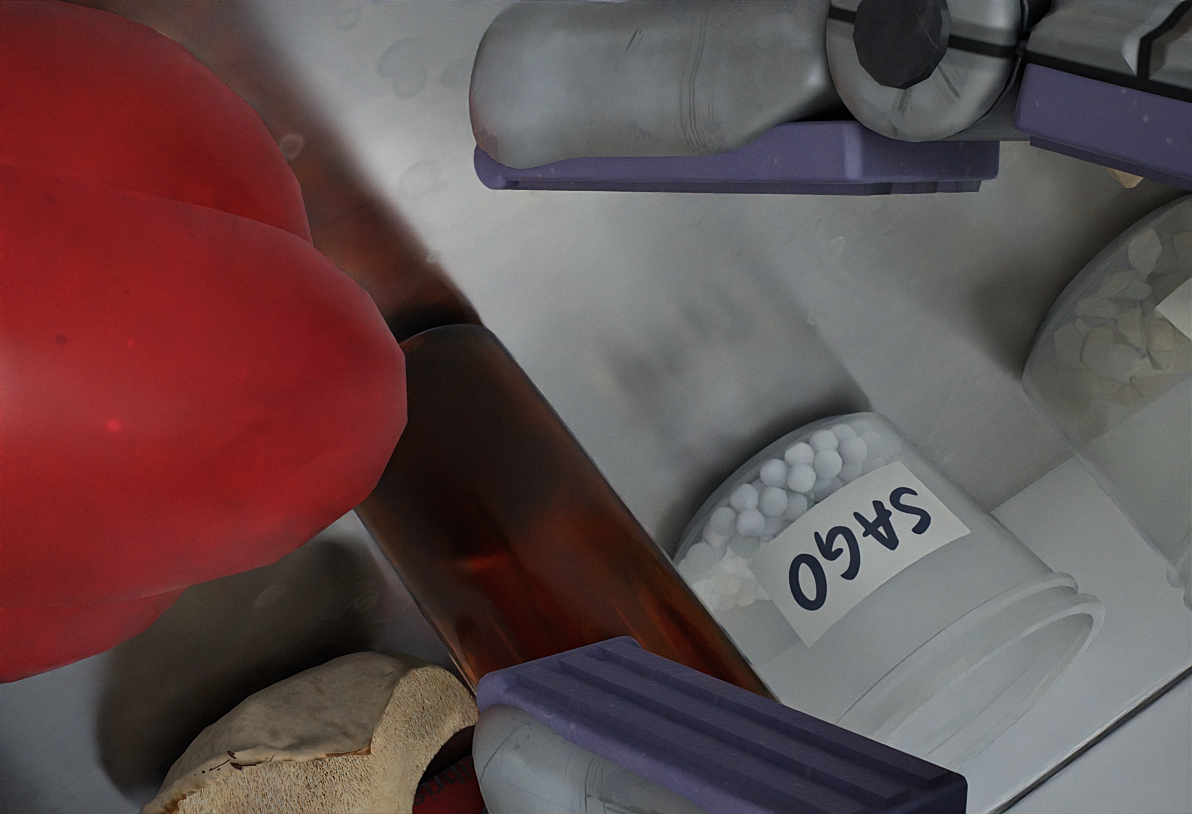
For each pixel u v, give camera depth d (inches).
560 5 4.30
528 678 4.78
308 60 9.05
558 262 11.99
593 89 4.13
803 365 15.80
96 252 6.09
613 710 4.55
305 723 12.90
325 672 13.54
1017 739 21.63
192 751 13.32
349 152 9.80
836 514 15.89
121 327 6.02
